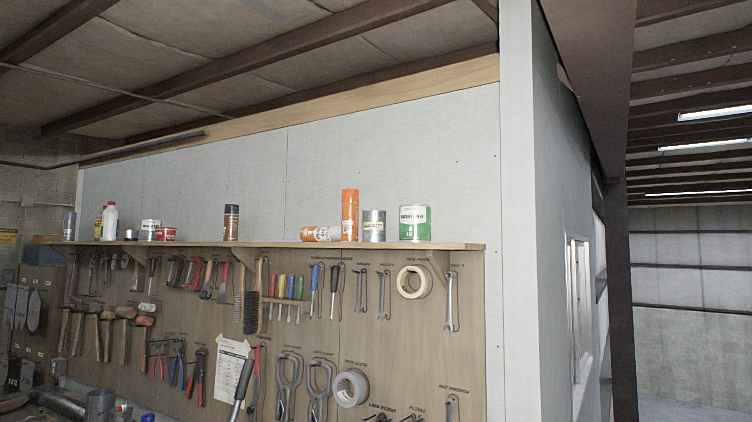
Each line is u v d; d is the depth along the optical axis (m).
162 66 3.058
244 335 1.756
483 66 1.306
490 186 1.257
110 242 2.133
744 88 4.380
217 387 1.818
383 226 1.324
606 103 1.826
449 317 1.212
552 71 1.617
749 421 11.932
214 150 2.052
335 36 2.402
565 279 1.720
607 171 4.525
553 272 1.435
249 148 1.904
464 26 2.536
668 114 5.520
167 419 2.057
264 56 2.821
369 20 2.246
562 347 1.551
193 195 2.115
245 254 1.697
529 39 1.233
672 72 3.714
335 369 1.475
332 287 1.455
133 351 2.227
